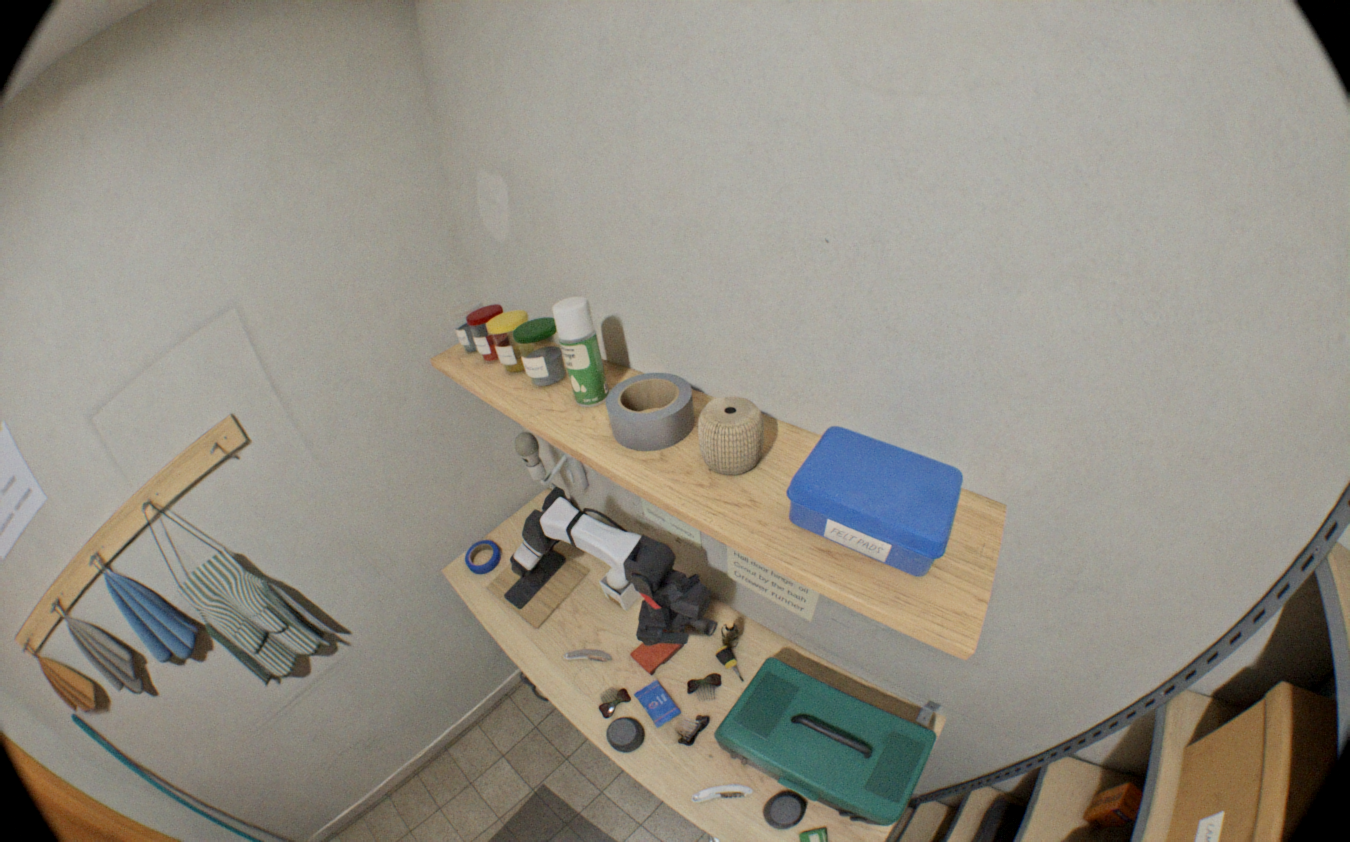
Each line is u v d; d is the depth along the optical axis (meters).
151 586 0.406
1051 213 0.230
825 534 0.389
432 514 1.087
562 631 0.950
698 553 0.929
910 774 0.466
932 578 0.335
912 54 0.232
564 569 1.098
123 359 0.330
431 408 1.005
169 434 0.454
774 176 0.387
